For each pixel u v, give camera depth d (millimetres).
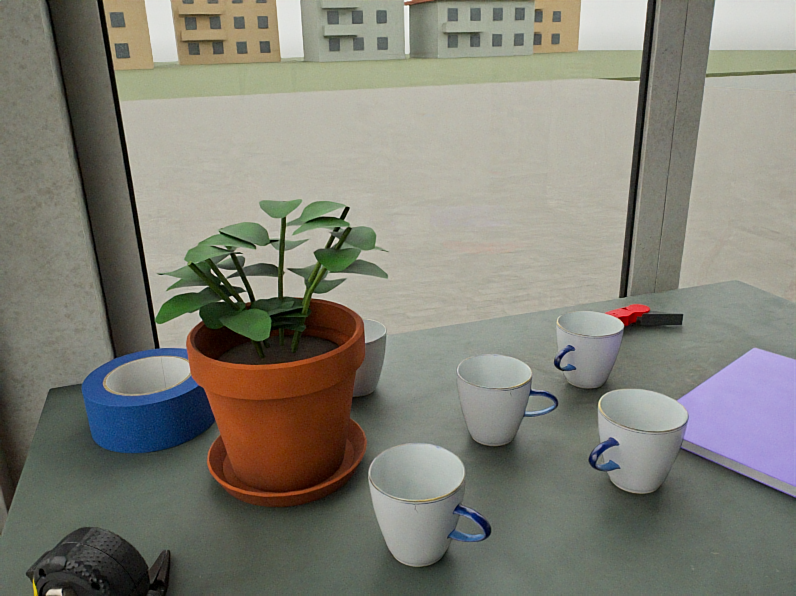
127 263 766
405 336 817
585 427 615
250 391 473
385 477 477
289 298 558
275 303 550
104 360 738
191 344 504
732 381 667
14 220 664
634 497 519
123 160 733
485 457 575
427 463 484
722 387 656
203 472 565
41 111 640
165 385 680
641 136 936
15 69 623
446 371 727
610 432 507
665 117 929
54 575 374
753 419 600
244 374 469
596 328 707
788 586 431
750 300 898
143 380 671
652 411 546
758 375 677
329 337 583
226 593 439
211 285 491
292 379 473
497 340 799
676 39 895
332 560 464
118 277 768
